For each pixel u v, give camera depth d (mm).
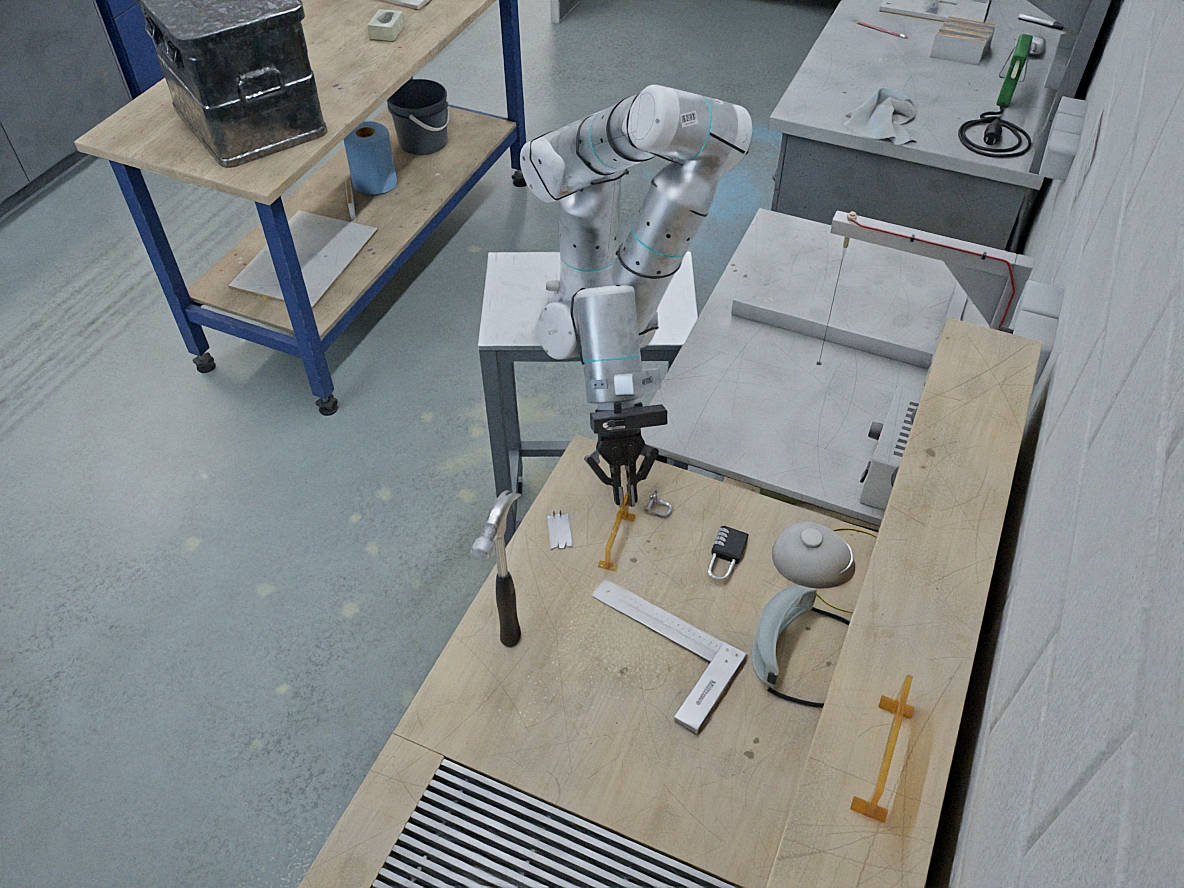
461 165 3600
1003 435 1227
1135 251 1019
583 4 5055
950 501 1160
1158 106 1181
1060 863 598
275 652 2619
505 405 2671
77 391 3259
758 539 1740
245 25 2366
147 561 2813
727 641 1607
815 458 1862
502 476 2453
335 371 3313
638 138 1568
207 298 3122
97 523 2902
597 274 2113
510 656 1592
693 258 3697
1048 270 1855
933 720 980
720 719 1518
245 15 2395
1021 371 1301
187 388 3265
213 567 2798
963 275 1752
